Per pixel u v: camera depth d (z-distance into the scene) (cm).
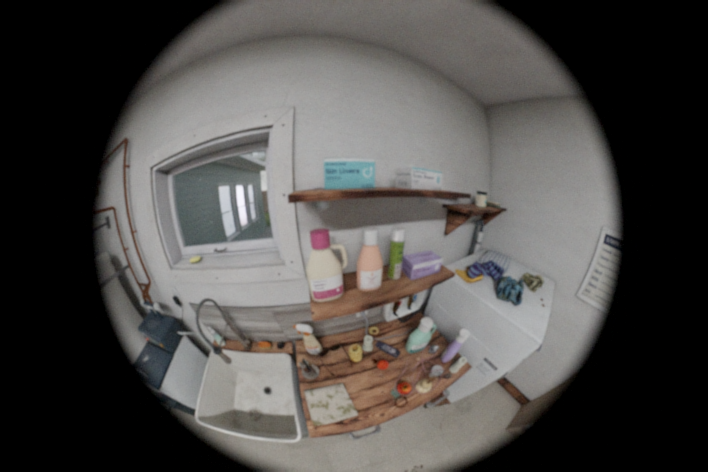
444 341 62.3
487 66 26.6
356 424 22.7
